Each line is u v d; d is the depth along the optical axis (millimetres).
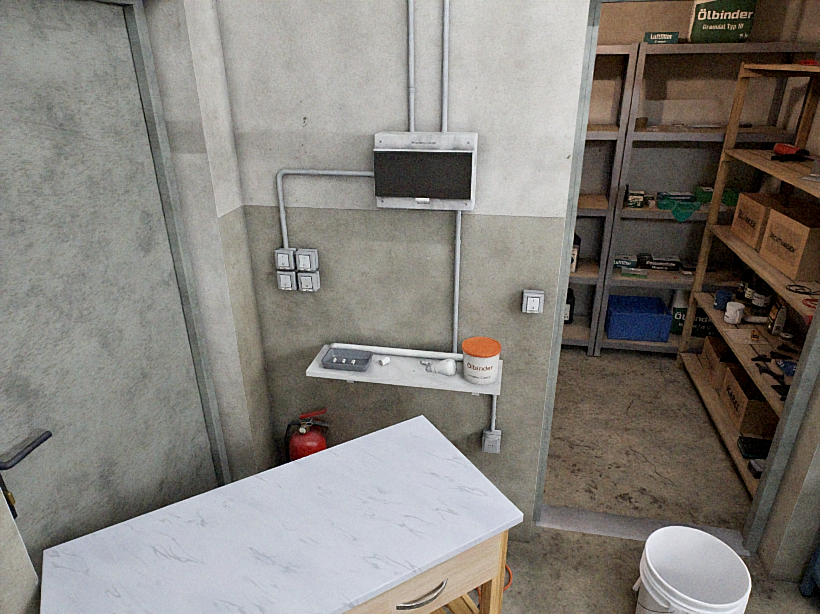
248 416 2033
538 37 1499
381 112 1663
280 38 1633
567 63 1511
